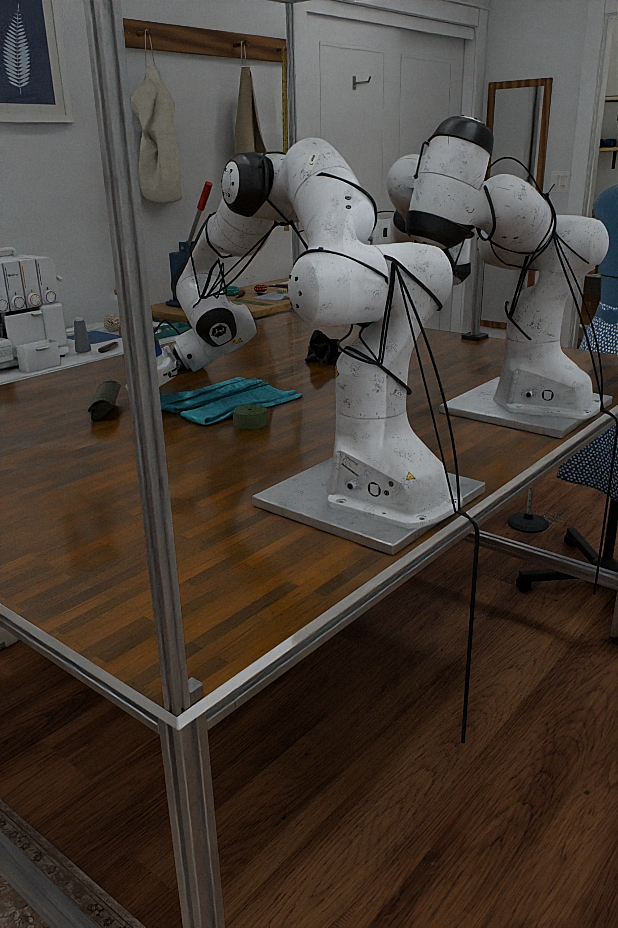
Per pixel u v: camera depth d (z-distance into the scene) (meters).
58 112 2.559
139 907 1.532
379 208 4.096
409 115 4.180
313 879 1.581
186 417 1.643
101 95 0.574
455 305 4.981
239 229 1.425
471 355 2.109
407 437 1.172
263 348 2.243
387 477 1.138
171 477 1.363
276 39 3.213
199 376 1.978
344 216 1.112
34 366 2.191
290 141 2.541
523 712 2.031
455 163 1.257
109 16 0.556
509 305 1.588
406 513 1.138
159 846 1.665
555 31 4.221
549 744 1.920
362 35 3.680
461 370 1.970
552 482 3.409
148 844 1.671
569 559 2.339
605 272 2.243
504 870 1.589
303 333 2.415
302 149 1.202
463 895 1.539
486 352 2.136
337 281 1.050
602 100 4.228
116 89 0.573
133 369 0.655
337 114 3.672
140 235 0.614
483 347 2.190
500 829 1.685
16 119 2.448
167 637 0.746
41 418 1.690
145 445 0.672
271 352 2.196
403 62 4.035
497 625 2.402
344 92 3.674
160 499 0.702
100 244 2.813
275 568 1.056
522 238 1.351
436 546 1.192
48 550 1.121
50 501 1.281
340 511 1.178
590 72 4.152
